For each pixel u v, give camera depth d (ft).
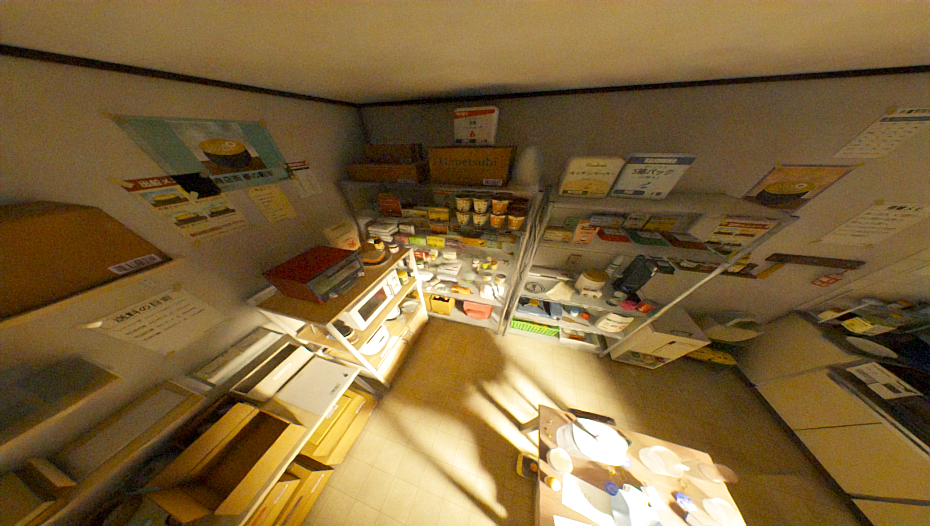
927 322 4.105
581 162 3.045
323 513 3.625
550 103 3.399
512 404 5.044
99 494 2.282
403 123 4.253
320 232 4.120
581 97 3.246
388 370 5.109
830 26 1.382
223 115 2.499
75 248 1.433
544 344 6.470
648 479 2.630
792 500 3.669
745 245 4.065
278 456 2.598
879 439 3.411
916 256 3.459
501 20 1.238
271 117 2.946
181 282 2.493
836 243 3.639
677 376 5.560
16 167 1.556
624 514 2.273
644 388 5.312
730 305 5.100
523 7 1.115
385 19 1.205
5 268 1.245
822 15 1.247
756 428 4.563
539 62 1.973
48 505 1.633
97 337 2.045
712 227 4.009
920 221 3.161
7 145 1.513
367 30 1.325
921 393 3.212
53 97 1.618
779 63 2.132
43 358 1.818
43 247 1.334
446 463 4.154
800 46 1.706
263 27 1.267
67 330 1.891
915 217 3.143
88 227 1.461
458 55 1.764
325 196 4.039
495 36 1.437
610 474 2.670
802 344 4.497
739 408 4.897
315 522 3.542
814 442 4.034
